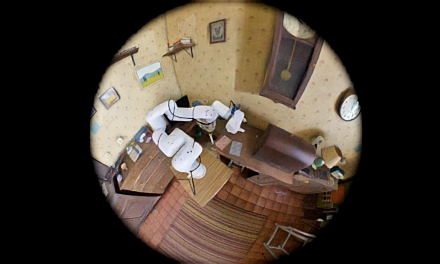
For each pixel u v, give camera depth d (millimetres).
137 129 674
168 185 1041
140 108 630
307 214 513
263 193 1020
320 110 355
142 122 720
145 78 510
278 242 386
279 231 533
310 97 361
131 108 516
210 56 518
